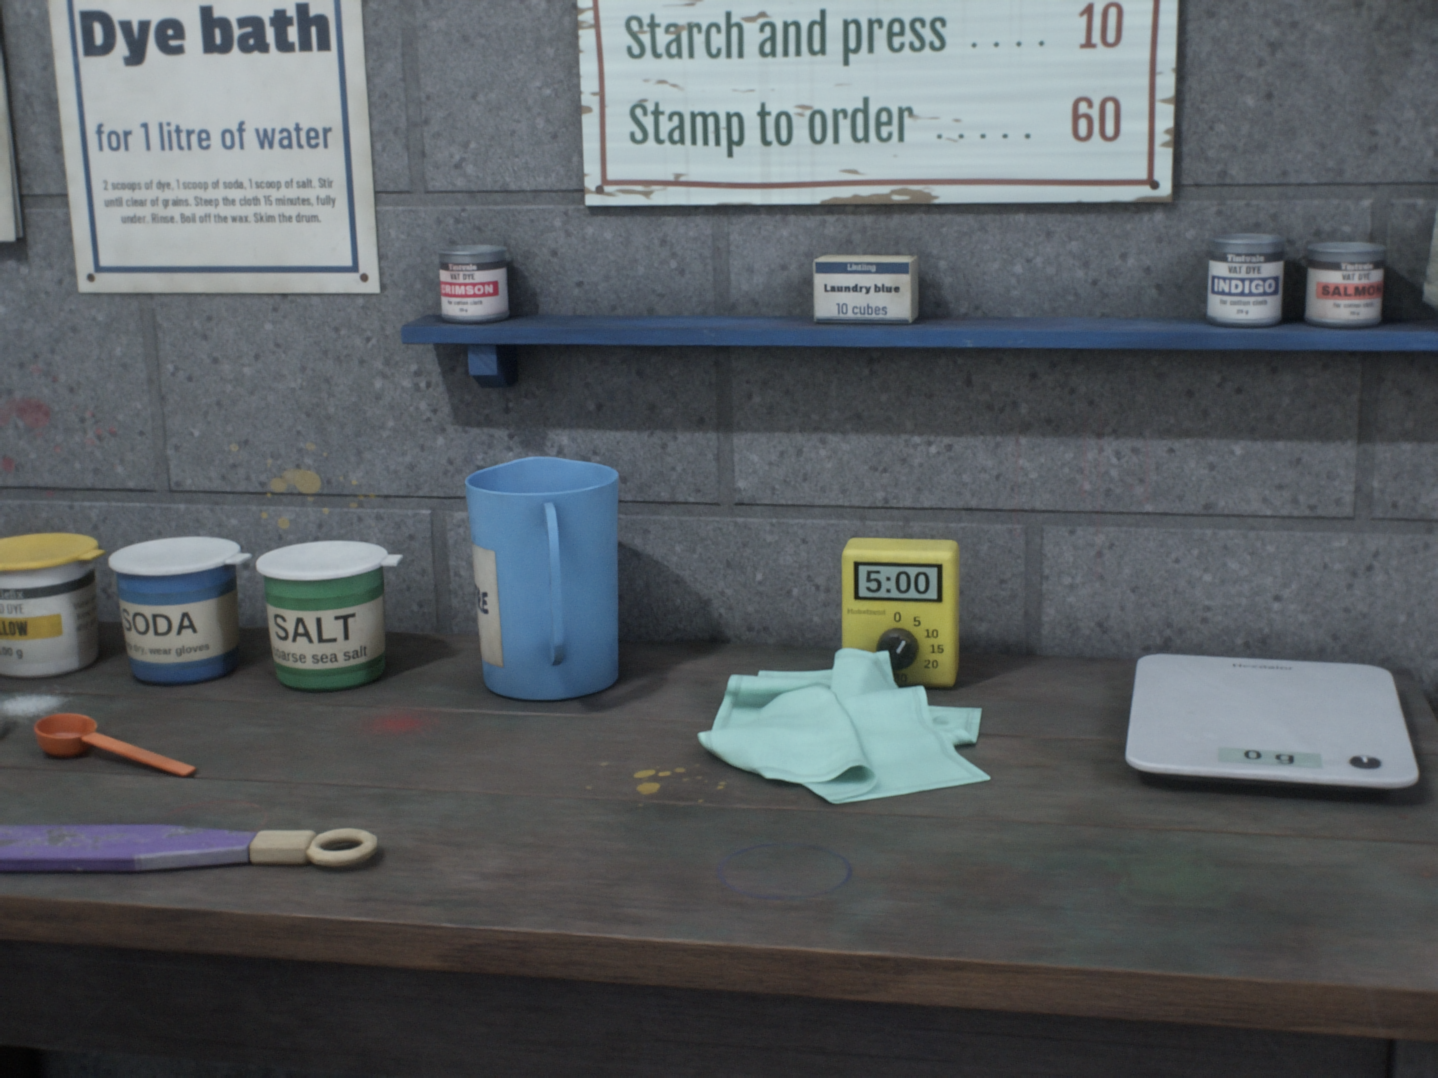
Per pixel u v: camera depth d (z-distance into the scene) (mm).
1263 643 1408
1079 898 1024
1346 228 1326
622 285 1433
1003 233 1371
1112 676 1380
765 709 1309
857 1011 1014
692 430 1451
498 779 1212
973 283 1384
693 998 1031
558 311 1448
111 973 1098
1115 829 1112
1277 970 941
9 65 1483
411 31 1416
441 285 1414
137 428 1538
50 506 1570
